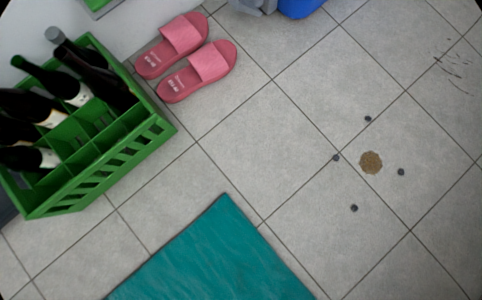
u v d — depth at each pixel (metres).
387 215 0.565
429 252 0.552
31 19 0.396
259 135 0.594
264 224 0.561
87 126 0.541
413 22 0.645
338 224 0.561
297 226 0.560
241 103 0.606
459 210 0.567
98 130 0.594
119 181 0.575
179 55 0.605
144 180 0.576
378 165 0.583
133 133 0.441
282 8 0.614
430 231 0.559
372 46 0.633
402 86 0.616
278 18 0.645
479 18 0.651
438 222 0.562
